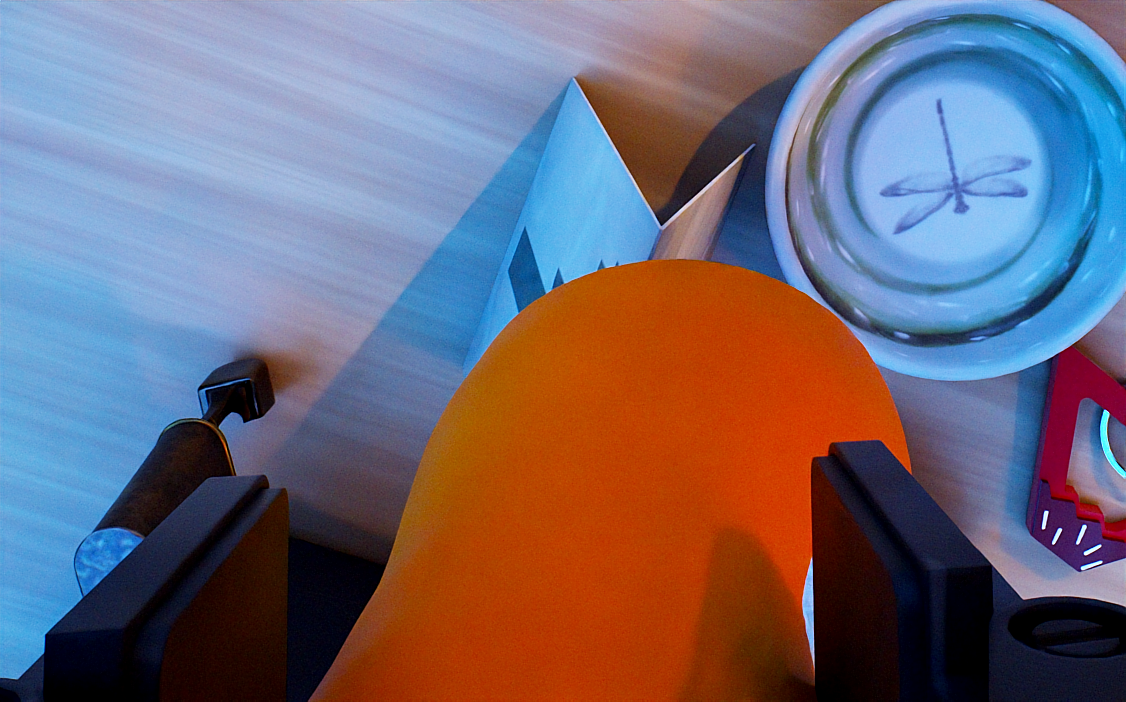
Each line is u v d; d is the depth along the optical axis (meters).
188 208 0.307
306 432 0.316
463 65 0.307
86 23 0.299
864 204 0.310
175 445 0.263
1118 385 0.323
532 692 0.110
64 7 0.299
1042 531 0.327
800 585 0.142
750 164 0.316
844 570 0.113
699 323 0.172
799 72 0.314
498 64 0.308
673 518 0.135
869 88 0.305
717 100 0.313
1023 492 0.332
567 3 0.307
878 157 0.309
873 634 0.102
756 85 0.313
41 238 0.305
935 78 0.308
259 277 0.310
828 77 0.293
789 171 0.296
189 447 0.264
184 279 0.309
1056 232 0.314
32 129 0.302
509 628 0.117
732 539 0.137
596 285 0.188
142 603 0.089
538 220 0.294
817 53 0.314
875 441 0.129
